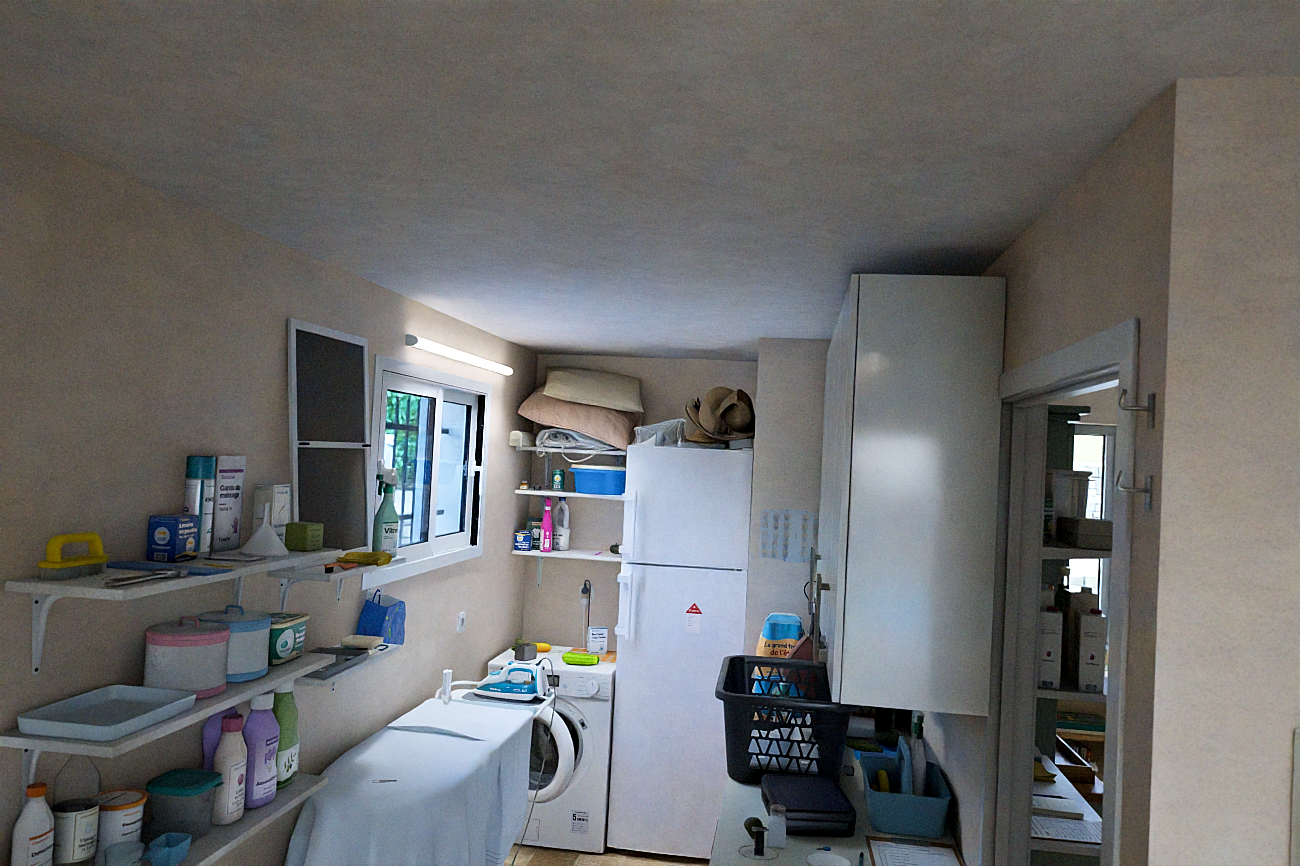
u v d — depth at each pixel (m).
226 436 2.468
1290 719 1.235
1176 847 1.249
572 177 1.895
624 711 4.587
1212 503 1.258
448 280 3.149
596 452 4.977
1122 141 1.494
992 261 2.449
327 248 2.725
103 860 1.979
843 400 2.436
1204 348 1.267
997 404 2.278
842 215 2.076
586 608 5.279
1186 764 1.251
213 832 2.183
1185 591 1.259
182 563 2.152
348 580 3.192
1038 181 1.765
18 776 1.846
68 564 1.828
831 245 2.364
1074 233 1.736
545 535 5.021
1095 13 1.117
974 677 2.263
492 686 4.040
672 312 3.592
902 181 1.808
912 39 1.210
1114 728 1.379
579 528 5.301
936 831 2.606
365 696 3.364
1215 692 1.249
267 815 2.297
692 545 4.562
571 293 3.280
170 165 1.958
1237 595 1.250
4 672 1.801
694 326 3.942
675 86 1.403
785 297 3.140
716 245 2.430
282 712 2.473
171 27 1.289
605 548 5.276
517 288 3.236
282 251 2.692
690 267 2.727
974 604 2.269
